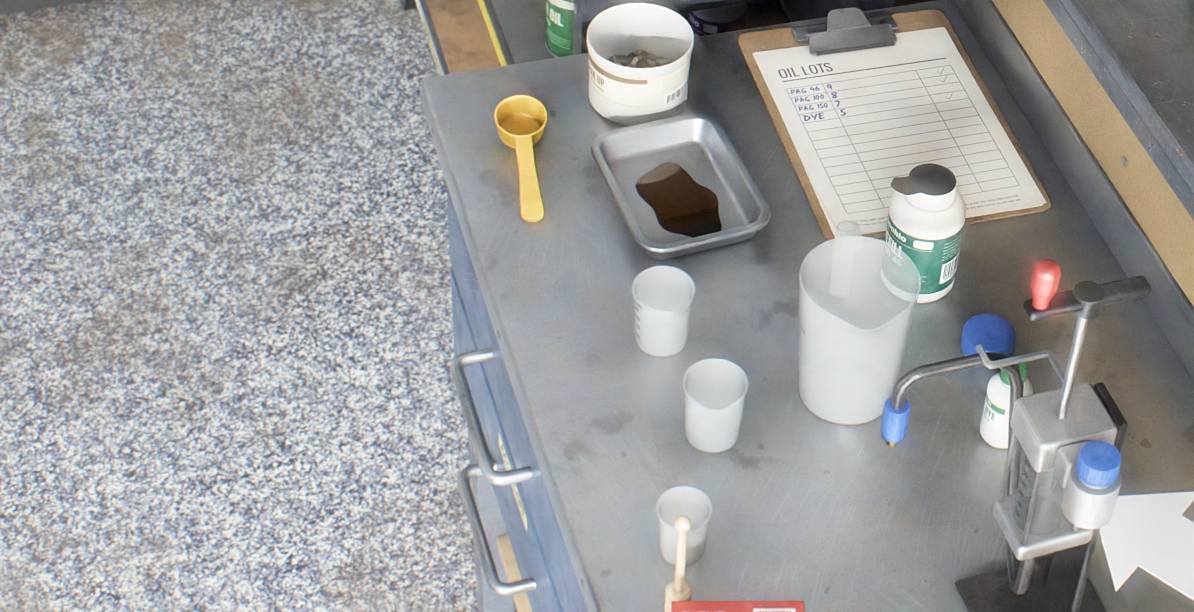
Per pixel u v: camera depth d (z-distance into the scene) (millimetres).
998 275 1940
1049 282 1370
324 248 3063
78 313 2886
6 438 2693
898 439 1584
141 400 2784
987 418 1759
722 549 1649
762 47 2146
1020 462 1766
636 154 1988
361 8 3510
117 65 3305
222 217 3079
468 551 2681
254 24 3436
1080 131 2018
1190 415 1837
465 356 1928
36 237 2985
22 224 3001
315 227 3094
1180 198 1475
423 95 2036
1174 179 1479
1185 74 1561
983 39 2194
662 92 2008
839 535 1678
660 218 1927
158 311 2914
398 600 2603
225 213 3087
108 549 2586
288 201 3128
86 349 2837
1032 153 2083
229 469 2719
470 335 2061
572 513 1654
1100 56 1559
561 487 1672
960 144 2071
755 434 1748
